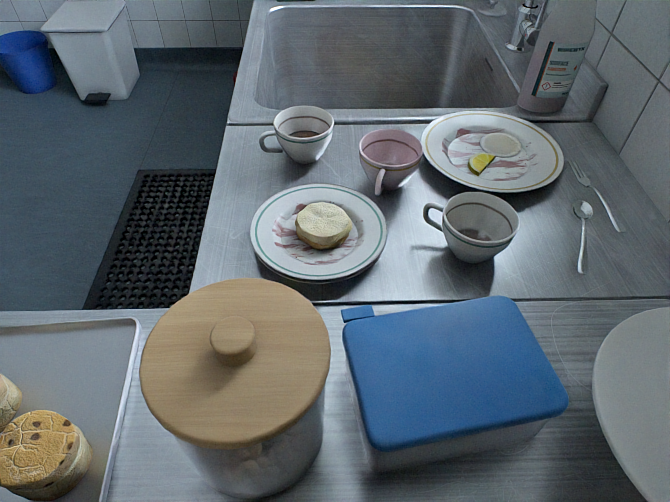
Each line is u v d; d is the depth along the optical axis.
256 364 0.328
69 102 2.578
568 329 0.515
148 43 2.743
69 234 1.896
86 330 0.506
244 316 0.356
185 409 0.307
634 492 0.404
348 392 0.464
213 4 2.597
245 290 0.374
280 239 0.588
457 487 0.406
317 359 0.333
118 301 1.658
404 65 1.236
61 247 1.847
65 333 0.503
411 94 1.294
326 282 0.533
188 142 2.331
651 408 0.376
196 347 0.338
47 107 2.542
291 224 0.607
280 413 0.306
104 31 2.295
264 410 0.307
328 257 0.569
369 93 1.289
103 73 2.471
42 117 2.475
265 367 0.327
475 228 0.603
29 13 2.605
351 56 1.216
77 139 2.342
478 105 1.064
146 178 2.120
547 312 0.530
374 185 0.678
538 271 0.571
